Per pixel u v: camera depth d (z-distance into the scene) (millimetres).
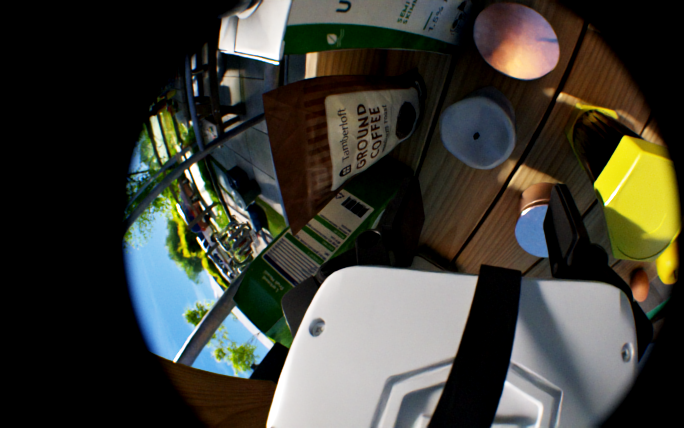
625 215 72
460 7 100
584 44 98
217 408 99
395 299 52
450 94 225
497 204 291
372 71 219
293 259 193
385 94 171
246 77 1391
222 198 4322
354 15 54
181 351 261
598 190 88
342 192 258
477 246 357
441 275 55
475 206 311
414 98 206
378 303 52
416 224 117
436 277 55
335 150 158
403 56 213
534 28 93
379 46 84
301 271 189
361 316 51
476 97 161
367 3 52
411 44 104
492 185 277
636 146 54
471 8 112
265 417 169
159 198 3297
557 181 222
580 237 65
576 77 132
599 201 87
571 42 106
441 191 325
